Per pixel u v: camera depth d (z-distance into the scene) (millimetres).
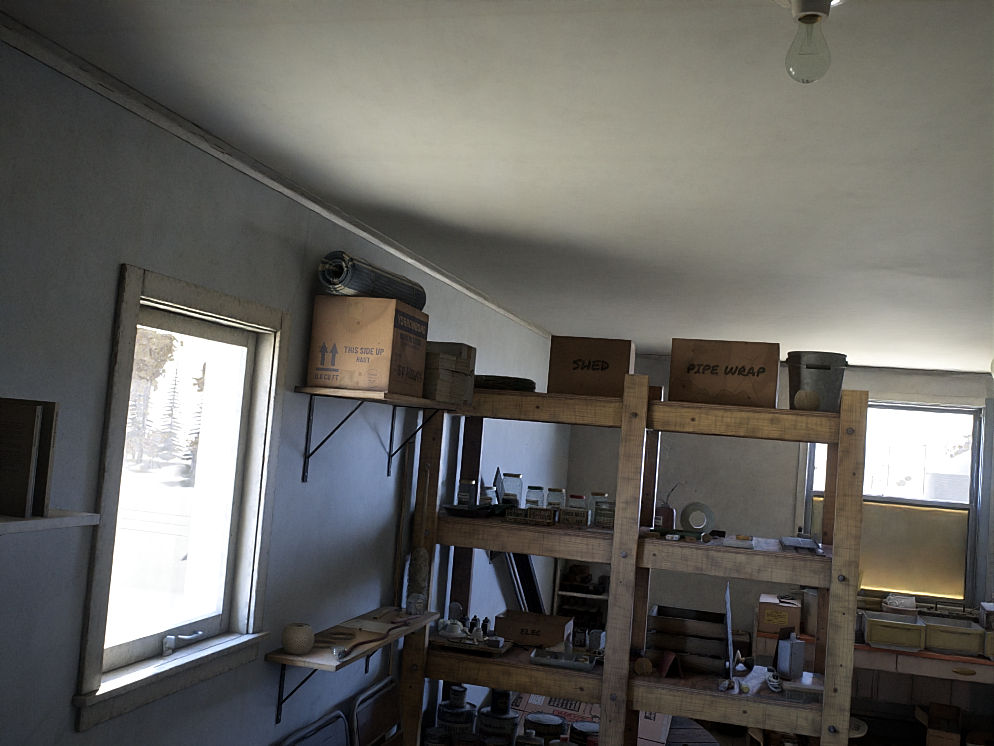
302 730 2794
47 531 1810
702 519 6598
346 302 2758
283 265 2642
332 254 2711
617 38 1506
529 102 1831
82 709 1917
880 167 2053
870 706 6222
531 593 5424
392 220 2998
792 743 5532
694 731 4898
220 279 2340
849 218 2509
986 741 6026
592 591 6657
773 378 3641
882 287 3458
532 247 3250
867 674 6223
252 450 2602
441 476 3751
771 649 5849
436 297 3894
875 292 3572
